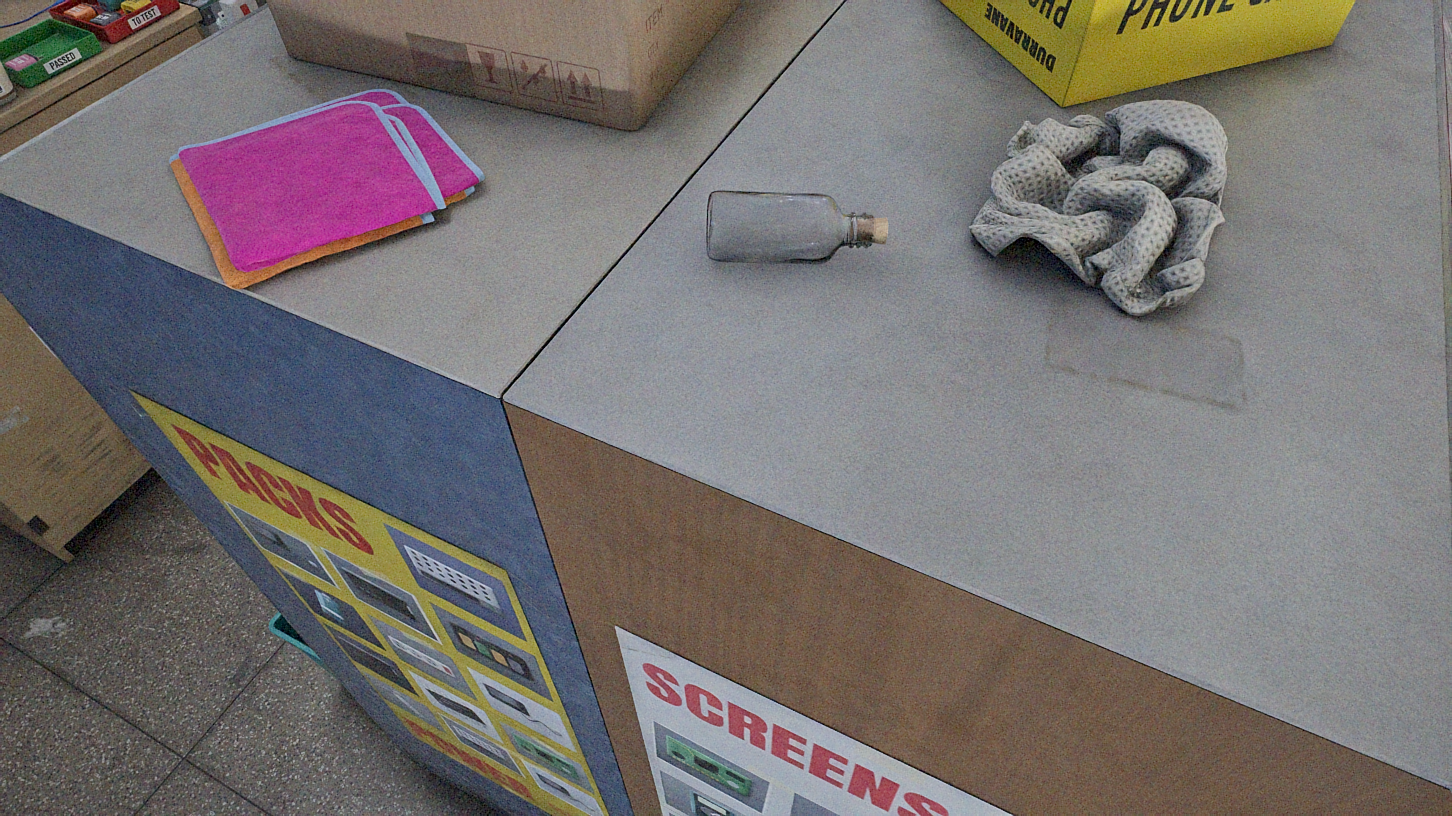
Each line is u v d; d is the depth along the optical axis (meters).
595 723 0.817
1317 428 0.424
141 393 0.743
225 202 0.518
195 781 1.679
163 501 2.099
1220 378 0.445
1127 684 0.368
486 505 0.559
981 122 0.597
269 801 1.654
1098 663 0.367
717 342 0.467
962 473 0.410
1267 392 0.439
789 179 0.559
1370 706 0.337
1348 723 0.333
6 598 1.937
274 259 0.499
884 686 0.477
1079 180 0.501
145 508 2.087
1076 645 0.365
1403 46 0.655
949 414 0.433
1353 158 0.565
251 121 0.612
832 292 0.491
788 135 0.591
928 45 0.665
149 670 1.825
